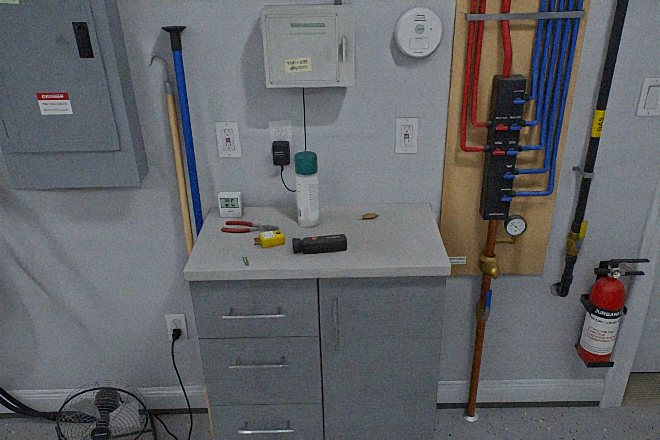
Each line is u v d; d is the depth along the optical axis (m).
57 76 1.543
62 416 2.003
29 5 1.460
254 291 1.547
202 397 2.209
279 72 1.543
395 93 1.678
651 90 1.669
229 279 1.505
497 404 2.238
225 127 1.718
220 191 1.821
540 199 1.827
